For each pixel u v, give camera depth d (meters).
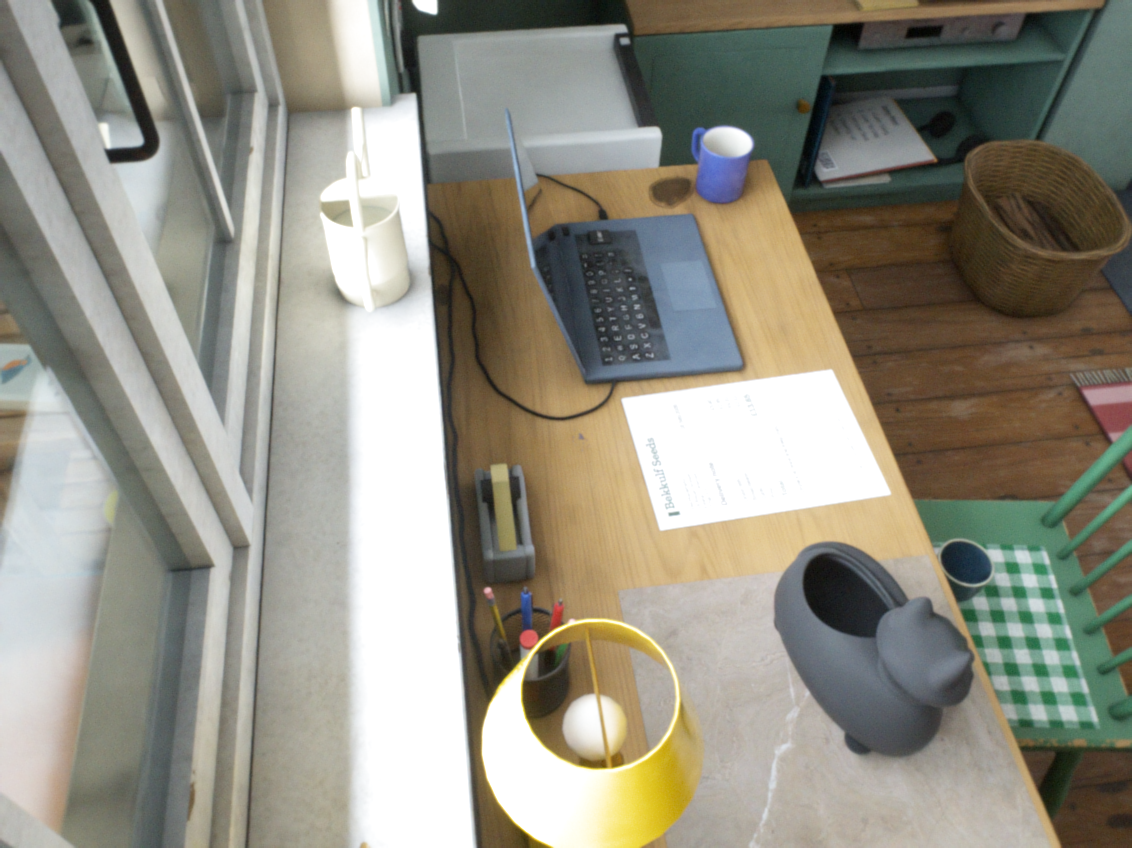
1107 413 2.273
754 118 2.390
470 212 1.545
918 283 2.539
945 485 2.146
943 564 1.455
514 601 1.126
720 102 2.341
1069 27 2.381
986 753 1.025
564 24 2.586
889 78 2.858
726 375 1.344
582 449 1.262
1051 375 2.351
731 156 1.579
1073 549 1.477
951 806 0.991
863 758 1.020
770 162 2.503
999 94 2.703
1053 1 2.256
